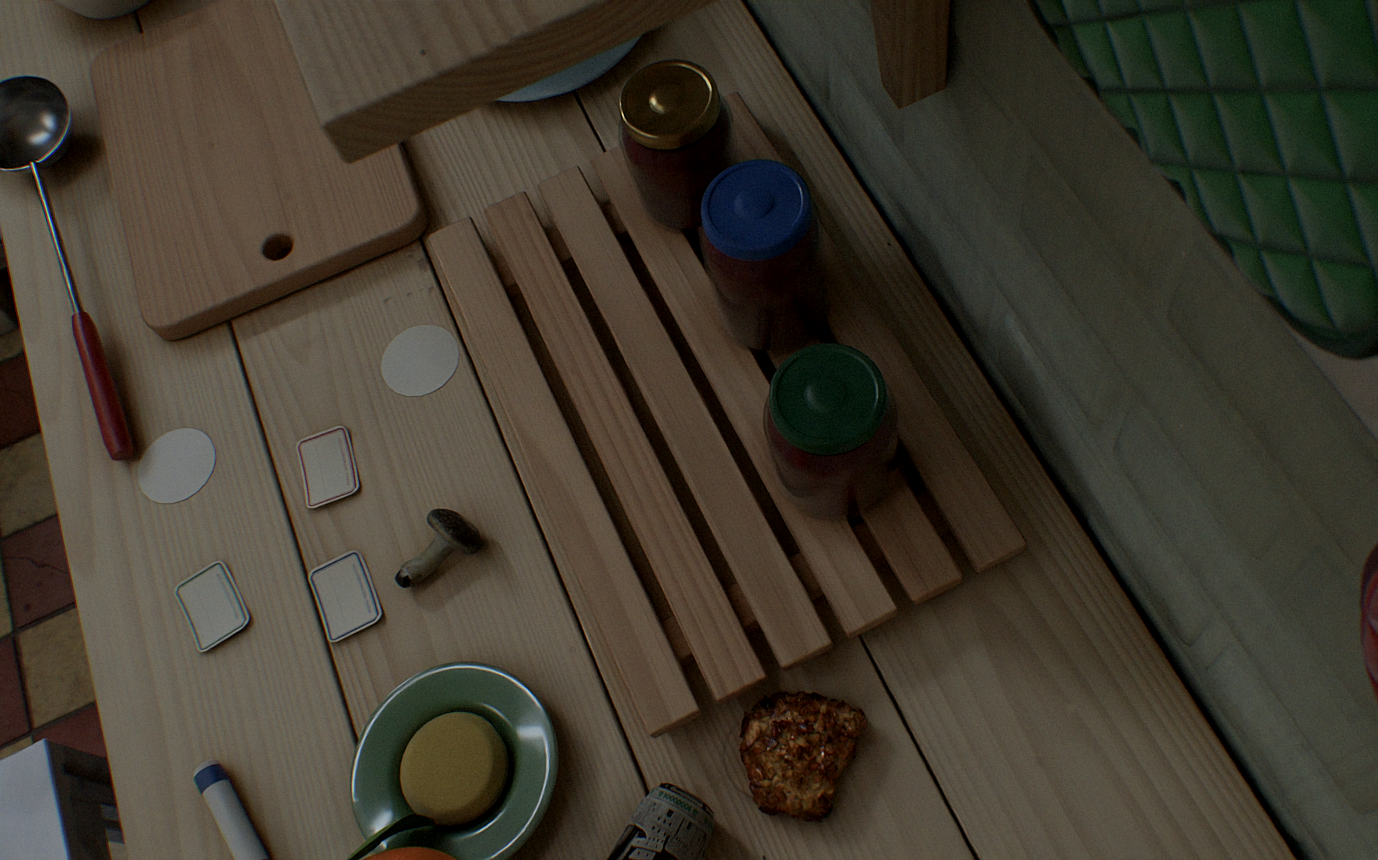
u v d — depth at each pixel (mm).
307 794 749
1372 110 276
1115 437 661
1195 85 341
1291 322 354
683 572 747
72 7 1040
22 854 798
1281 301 354
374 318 894
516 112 960
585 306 873
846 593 727
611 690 751
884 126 802
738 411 789
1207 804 676
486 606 786
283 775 756
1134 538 696
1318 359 443
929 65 630
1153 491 637
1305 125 302
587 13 387
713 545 782
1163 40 346
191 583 819
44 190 950
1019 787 694
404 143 962
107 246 959
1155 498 638
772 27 960
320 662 785
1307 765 607
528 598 784
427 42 389
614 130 938
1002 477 775
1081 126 533
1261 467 519
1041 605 736
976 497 742
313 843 736
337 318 899
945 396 804
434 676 750
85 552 844
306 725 768
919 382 780
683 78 786
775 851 697
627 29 400
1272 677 599
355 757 734
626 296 839
